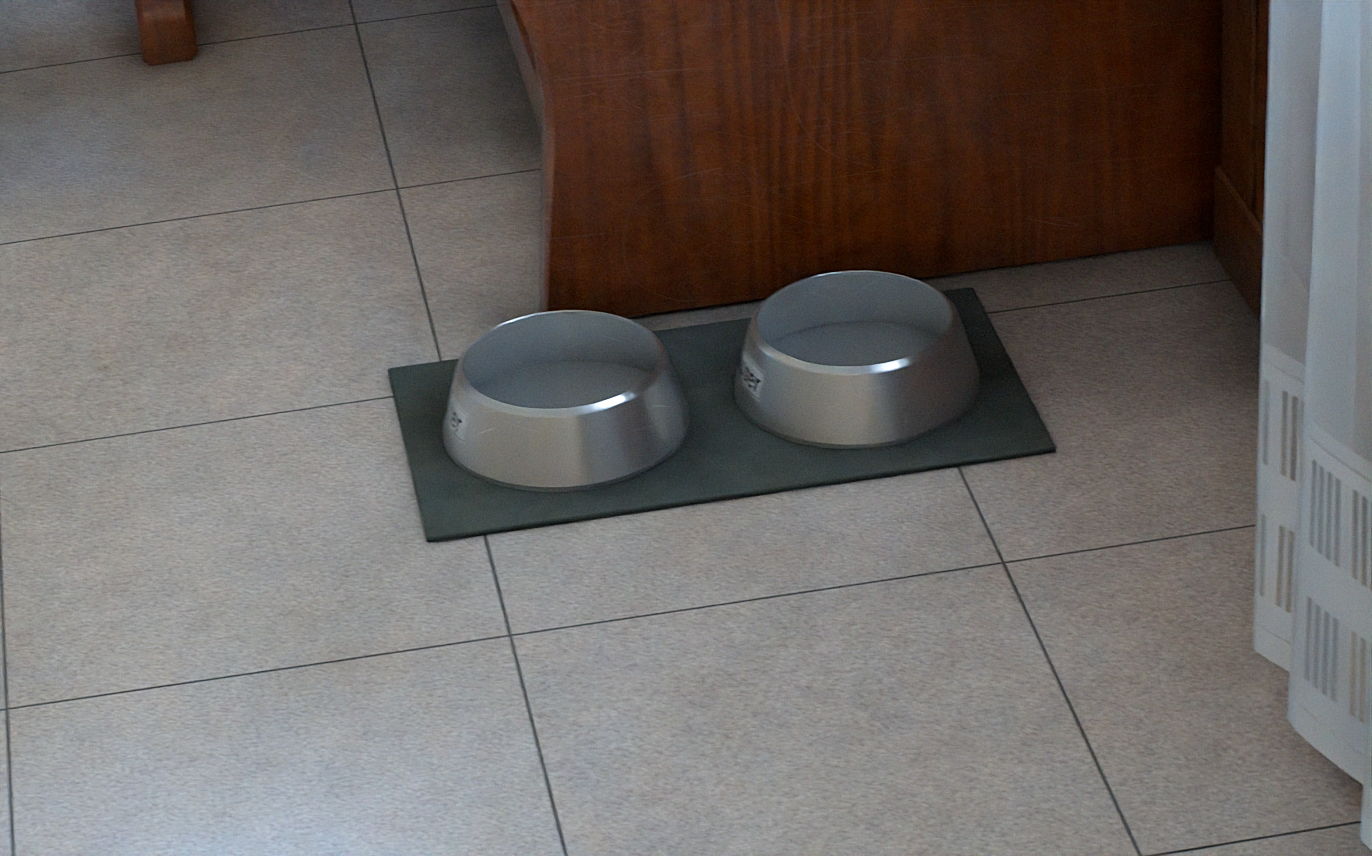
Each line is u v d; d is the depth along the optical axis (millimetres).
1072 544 2485
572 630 2445
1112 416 2620
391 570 2524
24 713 2414
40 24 3340
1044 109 2744
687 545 2521
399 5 3310
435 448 2645
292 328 2821
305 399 2729
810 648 2406
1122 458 2571
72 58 3271
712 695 2370
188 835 2288
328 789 2317
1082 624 2404
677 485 2578
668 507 2562
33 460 2686
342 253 2918
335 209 2982
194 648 2463
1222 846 2196
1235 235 2735
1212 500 2517
